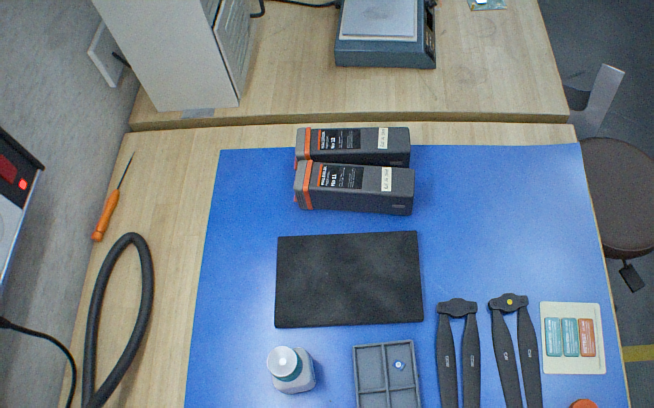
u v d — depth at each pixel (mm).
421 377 591
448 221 685
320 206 677
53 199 574
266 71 808
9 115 491
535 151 739
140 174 716
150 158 729
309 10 880
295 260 643
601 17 2012
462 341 612
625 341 1381
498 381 590
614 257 1024
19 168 457
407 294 625
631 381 1326
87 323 595
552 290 642
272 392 580
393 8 801
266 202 693
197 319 617
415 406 570
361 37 774
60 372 578
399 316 612
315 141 670
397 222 683
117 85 727
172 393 576
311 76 803
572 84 1819
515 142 749
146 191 702
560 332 614
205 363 592
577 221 688
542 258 662
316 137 673
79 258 633
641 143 1703
